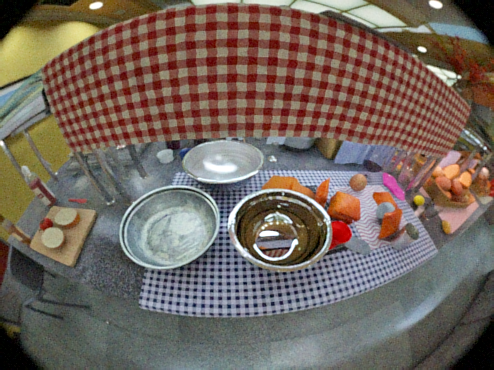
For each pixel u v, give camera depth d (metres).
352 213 0.433
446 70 1.448
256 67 0.189
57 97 0.151
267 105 0.234
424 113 0.216
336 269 0.361
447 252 0.948
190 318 0.802
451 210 0.481
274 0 1.585
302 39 0.153
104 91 0.178
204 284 0.335
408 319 0.580
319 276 0.350
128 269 0.336
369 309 0.773
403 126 0.255
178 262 0.370
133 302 0.814
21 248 0.240
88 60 0.128
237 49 0.166
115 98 0.193
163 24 0.123
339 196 0.481
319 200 0.458
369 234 0.437
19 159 0.665
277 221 0.465
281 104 0.233
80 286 0.768
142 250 0.373
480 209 0.444
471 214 0.430
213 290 0.325
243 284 0.341
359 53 0.157
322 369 0.463
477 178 0.567
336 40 0.147
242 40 0.157
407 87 0.183
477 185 0.572
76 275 0.274
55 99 0.151
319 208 0.369
